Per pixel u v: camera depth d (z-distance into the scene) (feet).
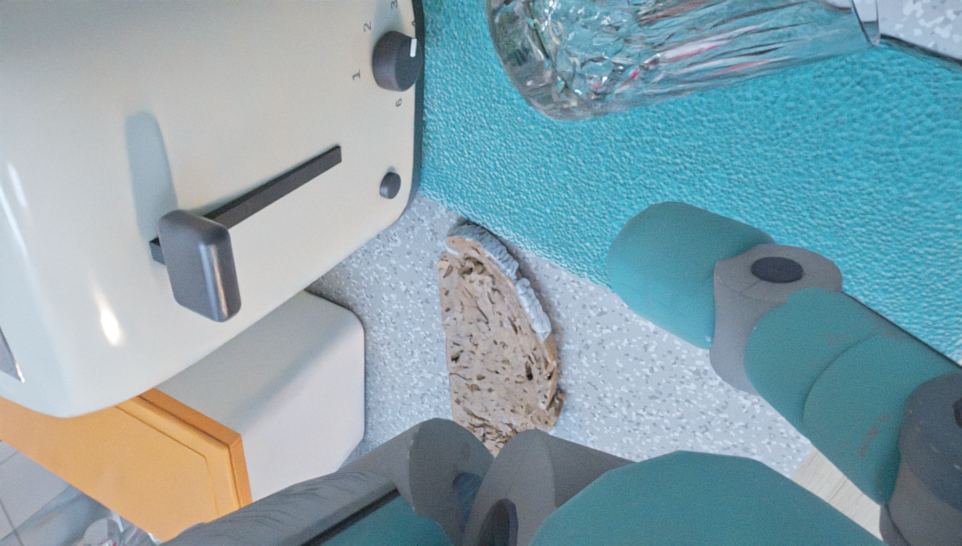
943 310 0.860
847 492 4.702
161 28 0.633
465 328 1.216
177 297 0.683
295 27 0.762
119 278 0.668
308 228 0.893
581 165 0.993
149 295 0.705
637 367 1.148
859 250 0.865
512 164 1.046
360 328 1.410
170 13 0.645
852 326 0.313
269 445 1.219
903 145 0.785
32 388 0.747
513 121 1.004
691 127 0.893
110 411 1.191
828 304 0.330
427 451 0.208
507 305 1.141
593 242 1.049
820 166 0.841
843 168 0.829
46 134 0.566
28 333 0.675
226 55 0.688
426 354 1.387
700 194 0.932
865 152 0.809
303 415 1.300
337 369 1.367
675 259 0.399
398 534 0.173
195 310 0.681
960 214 0.791
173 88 0.645
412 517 0.183
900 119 0.775
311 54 0.789
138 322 0.708
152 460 1.214
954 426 0.253
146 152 0.638
